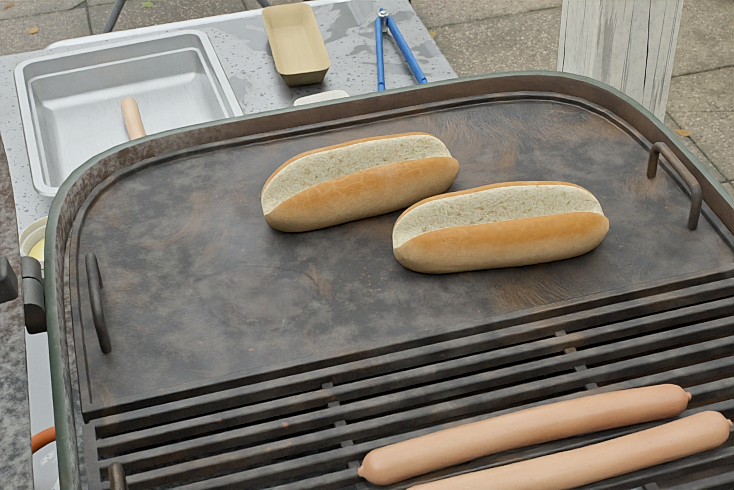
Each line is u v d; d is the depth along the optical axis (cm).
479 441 68.3
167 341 79.1
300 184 88.7
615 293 80.5
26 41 352.2
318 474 79.0
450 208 84.0
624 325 78.2
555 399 73.2
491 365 76.7
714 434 68.2
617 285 82.0
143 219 90.0
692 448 68.0
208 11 363.4
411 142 90.7
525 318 79.3
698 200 84.8
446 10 358.6
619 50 117.2
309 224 86.4
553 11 355.7
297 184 88.6
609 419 69.8
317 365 76.6
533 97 101.4
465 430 68.6
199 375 76.5
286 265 85.0
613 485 67.8
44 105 153.2
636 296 81.1
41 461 105.8
